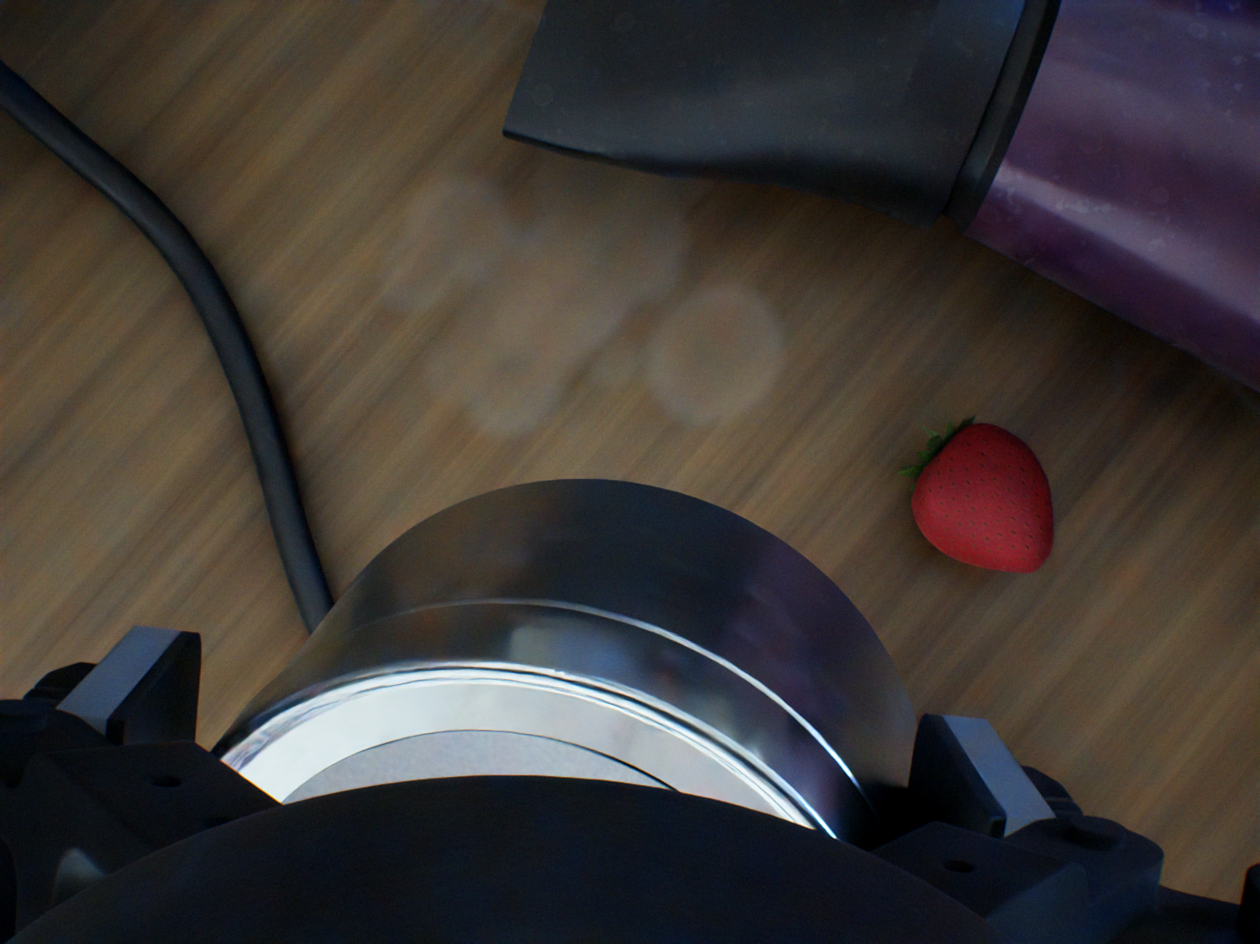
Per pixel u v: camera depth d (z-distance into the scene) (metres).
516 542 0.210
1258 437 0.360
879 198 0.323
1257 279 0.305
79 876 0.142
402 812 0.082
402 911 0.071
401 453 0.353
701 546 0.214
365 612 0.205
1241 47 0.302
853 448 0.357
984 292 0.361
